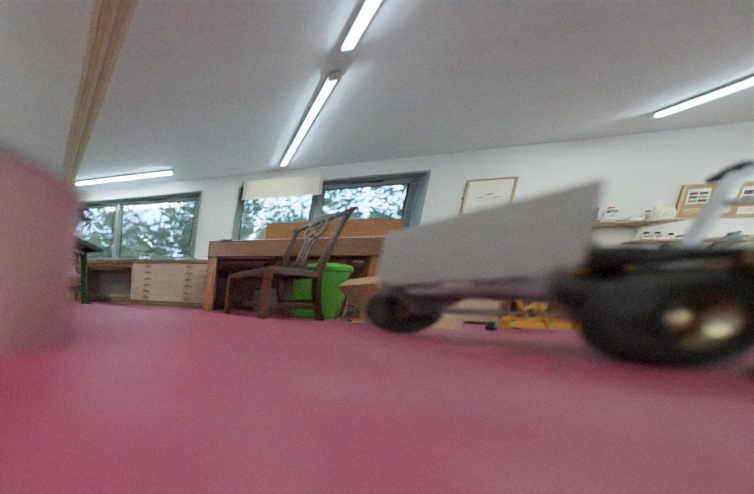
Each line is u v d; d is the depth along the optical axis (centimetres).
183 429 16.4
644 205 280.9
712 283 45.4
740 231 258.8
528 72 198.0
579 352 67.6
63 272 40.0
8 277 32.0
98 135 298.6
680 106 228.9
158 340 51.7
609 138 285.5
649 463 15.2
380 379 30.8
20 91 242.0
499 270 63.7
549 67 193.0
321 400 22.8
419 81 208.7
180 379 26.8
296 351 47.1
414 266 83.5
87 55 185.9
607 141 286.1
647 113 245.5
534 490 12.3
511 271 61.6
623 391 31.0
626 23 158.8
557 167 299.8
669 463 15.3
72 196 38.9
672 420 22.3
